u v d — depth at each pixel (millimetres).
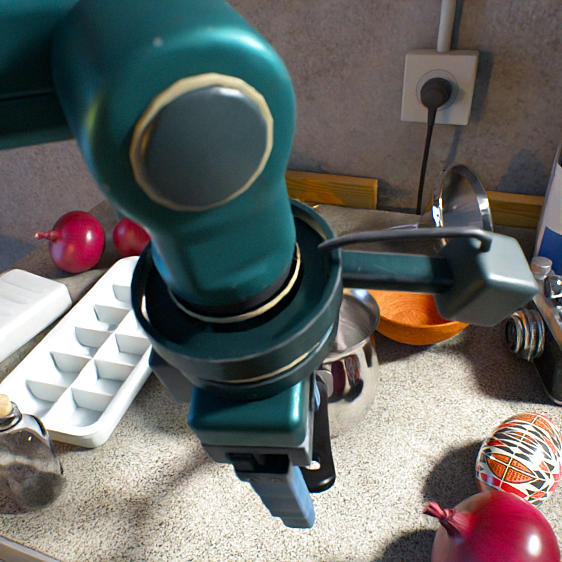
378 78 709
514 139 691
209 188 115
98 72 97
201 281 142
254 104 107
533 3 604
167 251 132
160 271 153
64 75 109
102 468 431
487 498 328
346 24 687
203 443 193
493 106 677
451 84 650
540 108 660
